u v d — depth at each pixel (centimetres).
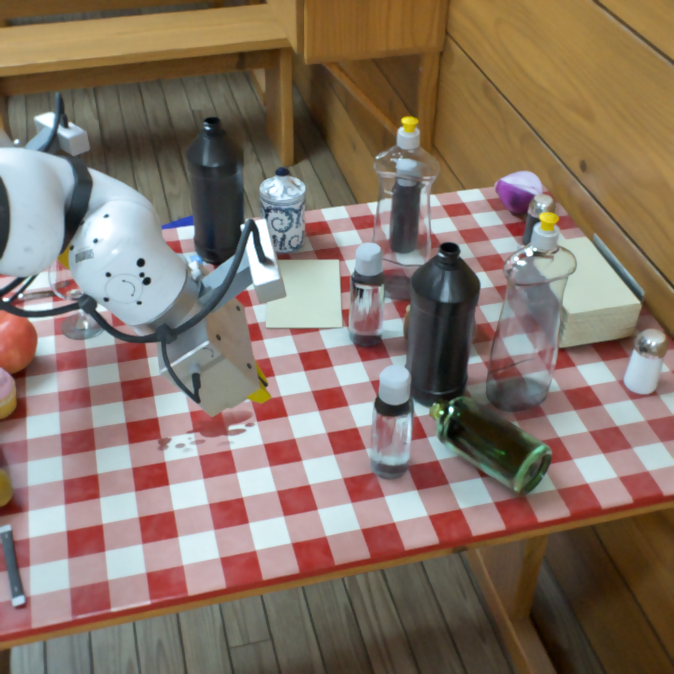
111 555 104.7
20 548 105.3
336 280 144.0
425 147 224.3
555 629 183.2
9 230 74.4
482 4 184.4
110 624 101.4
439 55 210.3
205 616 184.3
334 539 106.9
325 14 195.6
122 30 289.8
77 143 116.4
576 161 157.3
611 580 168.4
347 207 160.3
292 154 315.2
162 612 102.4
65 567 103.4
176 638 180.5
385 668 176.3
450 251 113.8
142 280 80.7
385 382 105.3
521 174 158.7
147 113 345.3
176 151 324.2
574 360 131.0
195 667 175.9
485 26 184.6
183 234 153.3
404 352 131.7
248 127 338.2
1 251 74.7
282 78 297.4
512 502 111.4
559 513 110.2
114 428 119.7
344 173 312.1
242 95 357.6
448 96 209.7
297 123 341.0
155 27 292.0
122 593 101.0
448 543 107.4
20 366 125.0
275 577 103.2
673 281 135.0
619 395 125.7
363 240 152.7
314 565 104.2
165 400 123.7
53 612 99.1
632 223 143.3
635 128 138.5
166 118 342.5
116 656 177.4
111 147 325.6
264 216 146.7
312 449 117.4
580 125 154.2
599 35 144.2
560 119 160.5
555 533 189.3
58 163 82.1
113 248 78.9
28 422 120.3
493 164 191.1
